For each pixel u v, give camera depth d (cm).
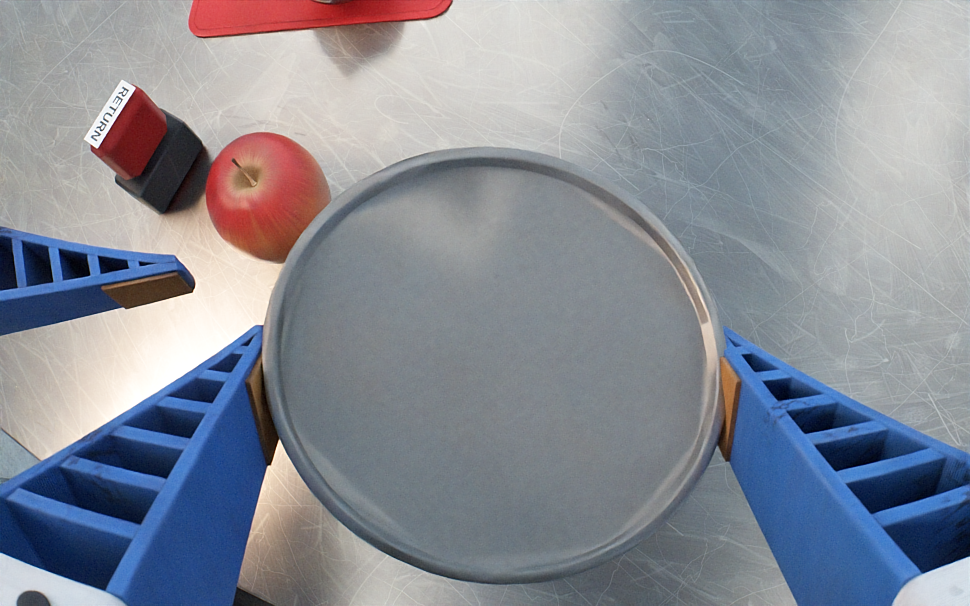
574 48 48.0
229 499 7.6
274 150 35.0
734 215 42.2
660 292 13.0
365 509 9.4
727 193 43.0
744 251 41.0
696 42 49.1
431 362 11.3
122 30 45.4
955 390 36.4
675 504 10.3
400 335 11.4
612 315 12.6
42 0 46.1
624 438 11.2
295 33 46.8
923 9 52.5
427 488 9.9
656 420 11.6
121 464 6.9
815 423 10.2
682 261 13.1
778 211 42.6
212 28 46.1
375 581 27.8
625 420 11.4
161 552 5.2
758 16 50.8
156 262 13.2
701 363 12.4
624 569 29.9
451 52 47.1
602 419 11.4
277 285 10.9
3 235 11.5
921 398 36.1
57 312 12.3
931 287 40.2
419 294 11.9
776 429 9.6
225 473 7.8
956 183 44.4
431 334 11.6
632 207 13.5
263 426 9.7
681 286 13.2
